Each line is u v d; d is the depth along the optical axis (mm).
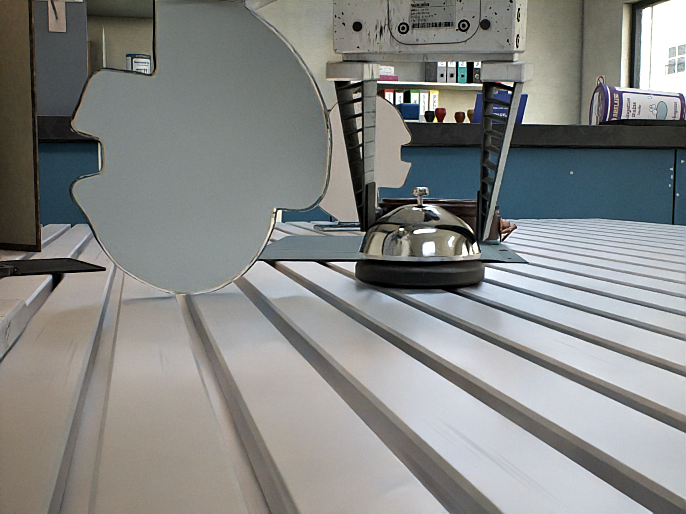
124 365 311
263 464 212
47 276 596
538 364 333
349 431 229
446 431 230
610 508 176
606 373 299
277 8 6732
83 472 233
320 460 206
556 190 1646
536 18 7251
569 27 7329
